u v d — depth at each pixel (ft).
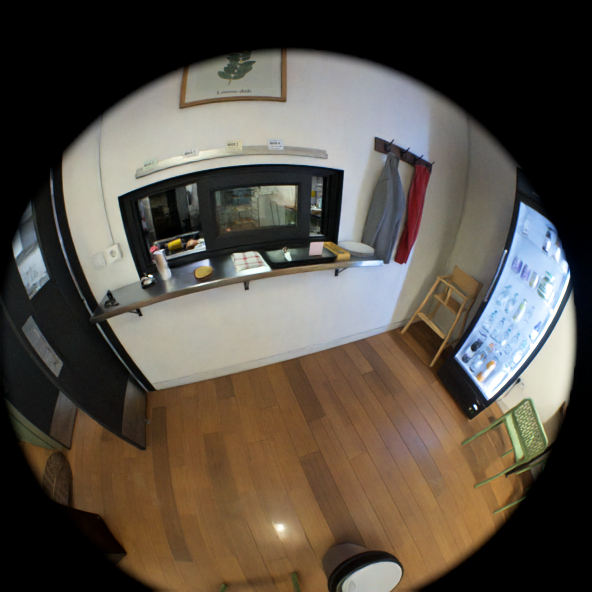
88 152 0.778
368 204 3.179
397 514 2.376
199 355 4.405
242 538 2.220
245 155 2.056
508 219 2.192
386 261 3.594
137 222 2.301
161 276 2.599
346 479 3.170
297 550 2.052
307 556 1.933
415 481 2.857
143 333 3.459
